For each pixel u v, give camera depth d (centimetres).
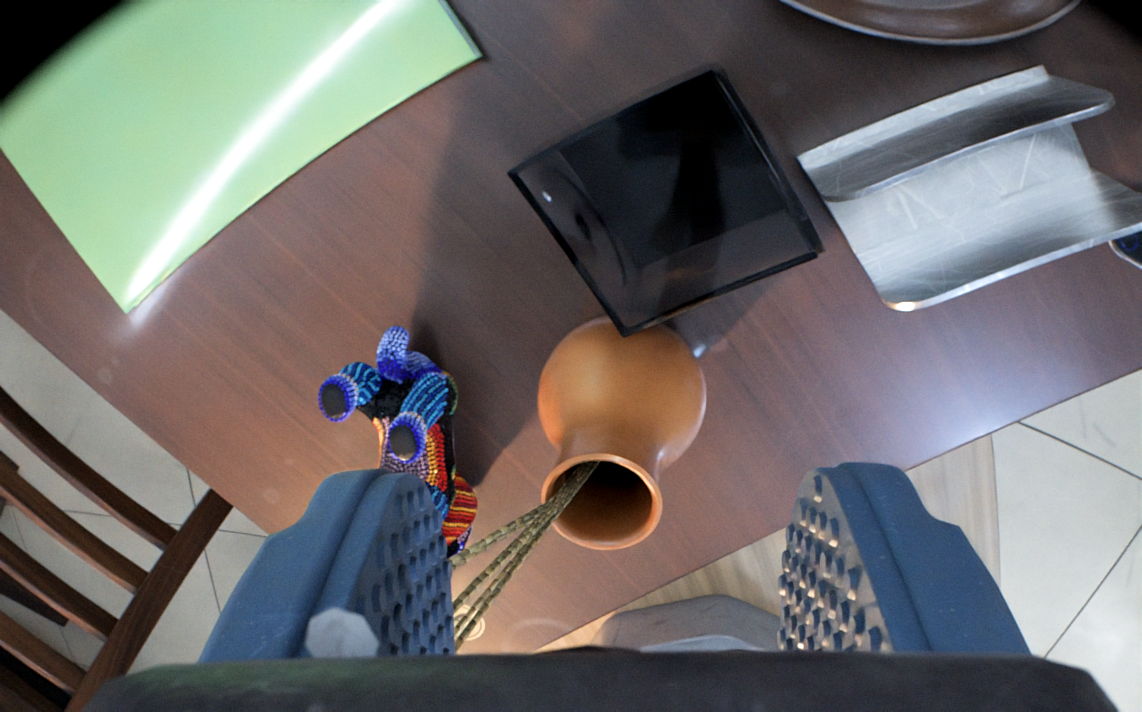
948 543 6.9
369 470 8.1
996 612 6.2
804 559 9.1
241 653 6.0
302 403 36.6
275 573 6.7
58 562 152.0
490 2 19.9
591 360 27.6
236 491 41.6
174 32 18.5
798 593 9.4
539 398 30.0
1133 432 101.6
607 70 22.5
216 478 40.8
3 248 26.8
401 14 19.6
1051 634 140.8
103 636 58.7
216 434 38.2
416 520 8.7
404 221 28.5
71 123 21.1
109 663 58.1
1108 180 20.0
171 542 64.9
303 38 20.0
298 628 6.2
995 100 19.1
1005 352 30.1
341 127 23.8
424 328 33.0
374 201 27.6
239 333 33.1
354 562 6.9
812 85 21.9
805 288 29.6
